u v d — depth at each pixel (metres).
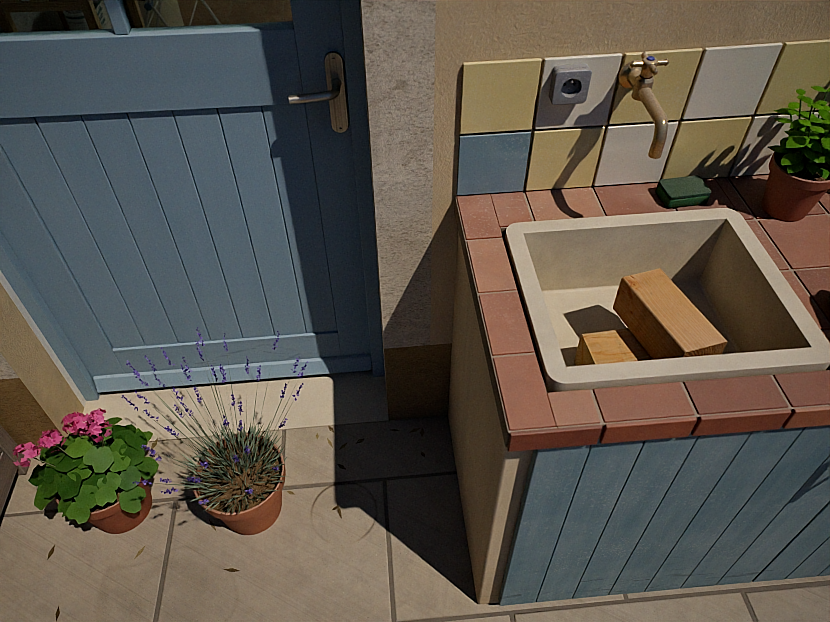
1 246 1.677
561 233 1.370
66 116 1.484
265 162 1.617
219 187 1.658
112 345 2.049
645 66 1.200
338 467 1.994
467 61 1.244
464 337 1.563
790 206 1.358
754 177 1.498
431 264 1.621
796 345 1.189
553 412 1.075
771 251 1.331
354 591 1.748
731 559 1.580
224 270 1.864
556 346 1.153
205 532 1.861
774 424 1.096
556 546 1.430
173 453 2.035
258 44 1.395
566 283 1.483
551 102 1.284
